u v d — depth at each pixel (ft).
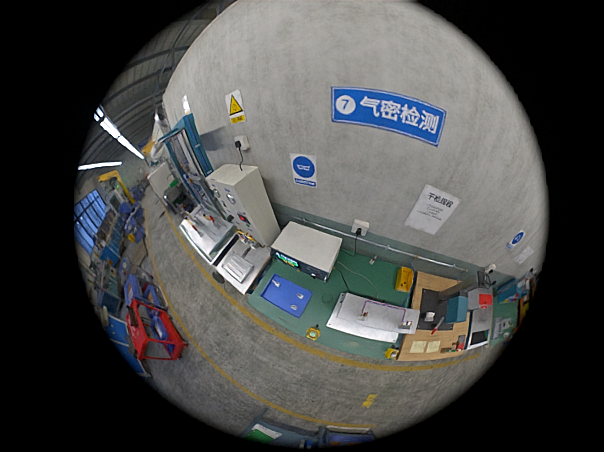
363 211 2.174
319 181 2.158
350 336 1.821
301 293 2.548
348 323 1.993
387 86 0.799
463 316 0.858
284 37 0.607
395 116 0.994
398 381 1.435
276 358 2.931
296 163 2.077
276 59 0.899
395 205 1.786
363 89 0.934
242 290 2.571
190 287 4.669
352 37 0.475
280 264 3.054
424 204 1.492
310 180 2.209
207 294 4.590
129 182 12.970
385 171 1.524
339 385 1.953
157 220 8.617
